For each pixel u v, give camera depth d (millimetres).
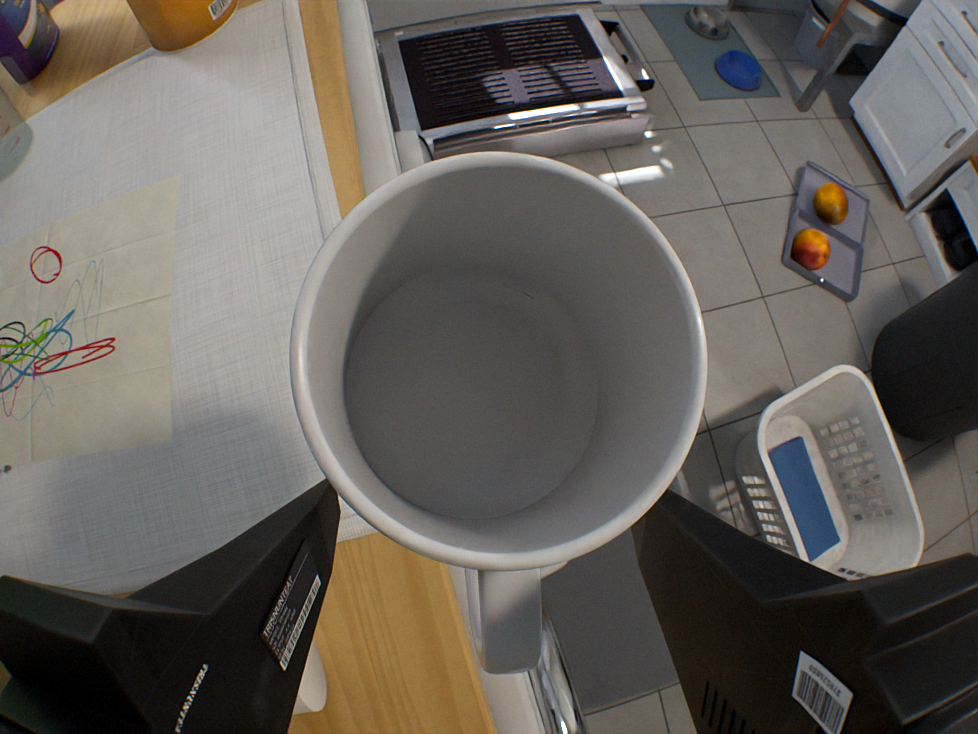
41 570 282
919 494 1329
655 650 1209
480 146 1449
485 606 102
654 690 1183
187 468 312
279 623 85
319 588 104
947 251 1458
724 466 1352
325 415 104
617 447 136
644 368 130
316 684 257
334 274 103
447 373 185
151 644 51
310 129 385
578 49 1505
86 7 457
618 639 1218
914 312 1282
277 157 378
